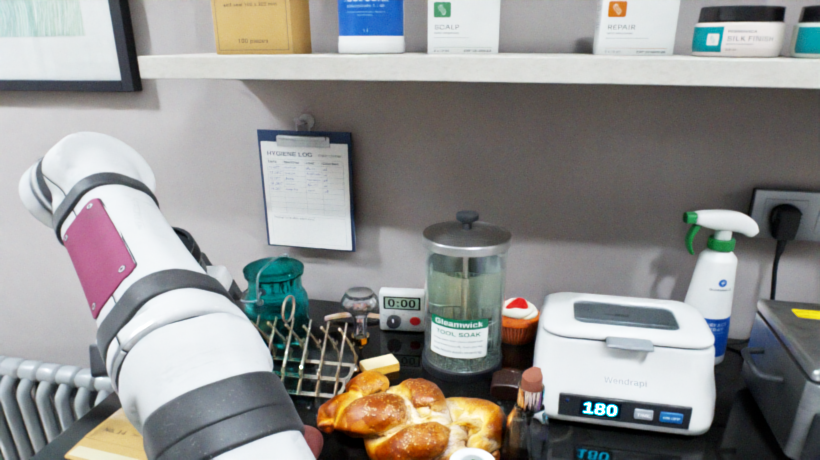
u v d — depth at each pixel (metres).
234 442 0.174
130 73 0.956
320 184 0.955
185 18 0.925
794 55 0.640
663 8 0.682
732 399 0.749
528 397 0.583
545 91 0.846
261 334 0.788
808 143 0.794
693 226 0.783
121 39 0.937
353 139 0.938
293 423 0.189
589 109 0.842
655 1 0.680
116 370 0.204
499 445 0.635
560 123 0.858
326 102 0.926
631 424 0.674
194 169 1.024
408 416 0.644
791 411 0.620
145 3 0.931
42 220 0.328
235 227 1.049
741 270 0.878
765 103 0.788
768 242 0.854
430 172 0.930
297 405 0.742
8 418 1.175
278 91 0.936
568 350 0.696
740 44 0.633
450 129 0.898
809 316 0.692
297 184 0.965
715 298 0.794
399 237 0.985
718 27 0.641
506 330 0.881
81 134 0.335
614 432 0.688
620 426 0.679
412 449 0.590
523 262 0.952
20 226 1.163
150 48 0.958
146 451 0.193
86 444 0.664
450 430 0.620
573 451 0.656
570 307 0.744
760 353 0.709
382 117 0.915
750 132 0.805
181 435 0.175
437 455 0.596
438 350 0.787
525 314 0.871
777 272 0.867
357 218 0.989
